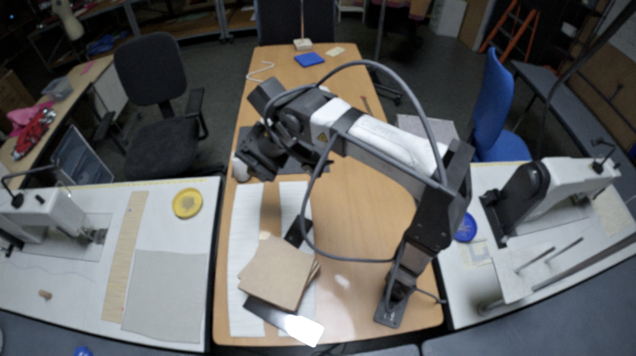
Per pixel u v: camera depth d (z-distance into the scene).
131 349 0.496
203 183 0.802
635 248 0.621
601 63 2.301
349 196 0.808
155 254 0.648
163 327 0.530
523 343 0.512
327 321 0.589
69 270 0.581
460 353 0.522
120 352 0.485
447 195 0.252
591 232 0.684
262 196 0.802
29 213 0.454
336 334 0.569
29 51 4.552
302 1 1.172
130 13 2.338
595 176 0.556
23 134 0.915
